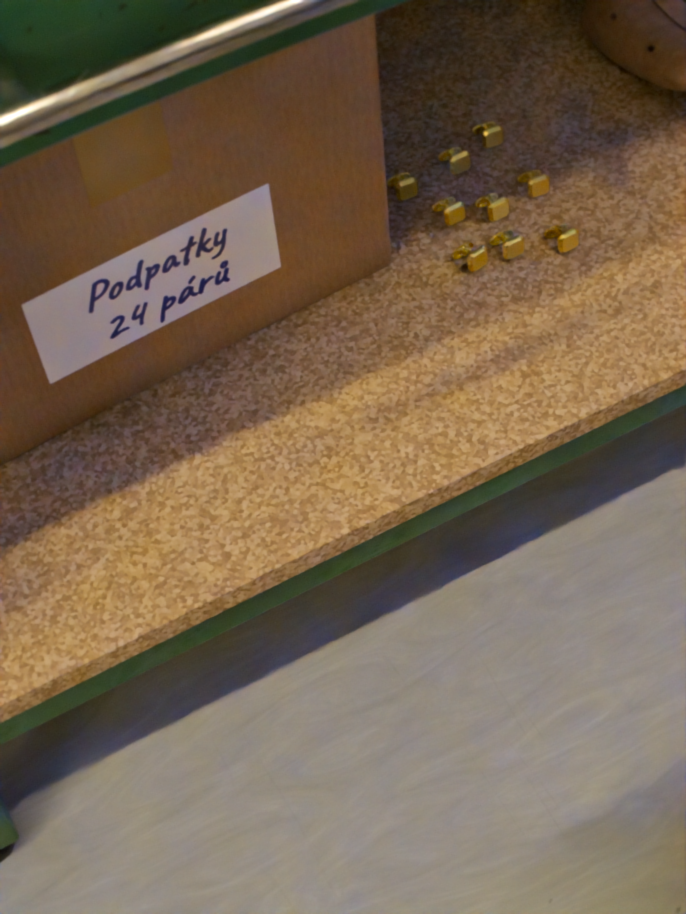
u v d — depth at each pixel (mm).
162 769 1022
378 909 975
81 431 928
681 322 953
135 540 892
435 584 1080
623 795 1005
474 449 913
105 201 799
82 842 1000
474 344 949
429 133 1032
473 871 985
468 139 1029
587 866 984
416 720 1033
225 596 877
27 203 770
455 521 1102
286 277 930
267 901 979
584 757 1018
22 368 862
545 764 1017
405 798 1008
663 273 971
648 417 971
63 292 833
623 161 1016
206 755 1026
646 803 1002
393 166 1019
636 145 1023
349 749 1025
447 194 1006
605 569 1082
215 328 930
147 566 883
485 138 1015
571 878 981
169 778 1019
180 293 888
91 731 1036
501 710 1035
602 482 1114
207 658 1058
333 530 891
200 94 778
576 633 1060
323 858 991
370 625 1067
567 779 1011
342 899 978
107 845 999
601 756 1018
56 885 987
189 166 814
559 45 1070
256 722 1036
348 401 932
